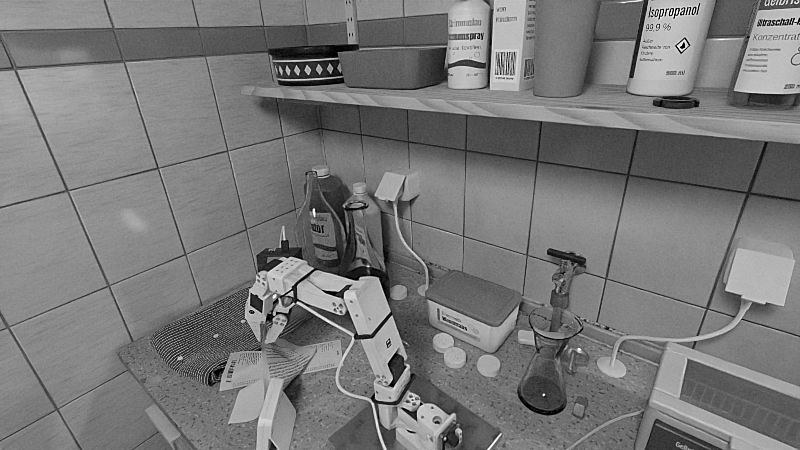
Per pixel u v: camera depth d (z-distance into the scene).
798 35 0.348
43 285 0.706
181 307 0.915
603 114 0.422
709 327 0.653
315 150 1.109
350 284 0.549
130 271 0.812
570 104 0.460
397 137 0.931
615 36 0.591
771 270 0.522
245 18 0.871
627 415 0.622
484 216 0.856
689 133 0.381
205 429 0.638
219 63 0.851
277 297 0.606
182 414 0.666
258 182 0.993
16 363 0.703
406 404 0.553
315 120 1.085
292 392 0.698
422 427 0.532
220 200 0.927
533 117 0.470
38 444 0.759
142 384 0.738
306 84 0.770
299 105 1.033
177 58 0.788
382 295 0.534
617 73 0.606
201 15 0.801
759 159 0.539
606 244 0.711
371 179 1.040
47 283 0.710
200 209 0.895
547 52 0.491
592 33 0.479
